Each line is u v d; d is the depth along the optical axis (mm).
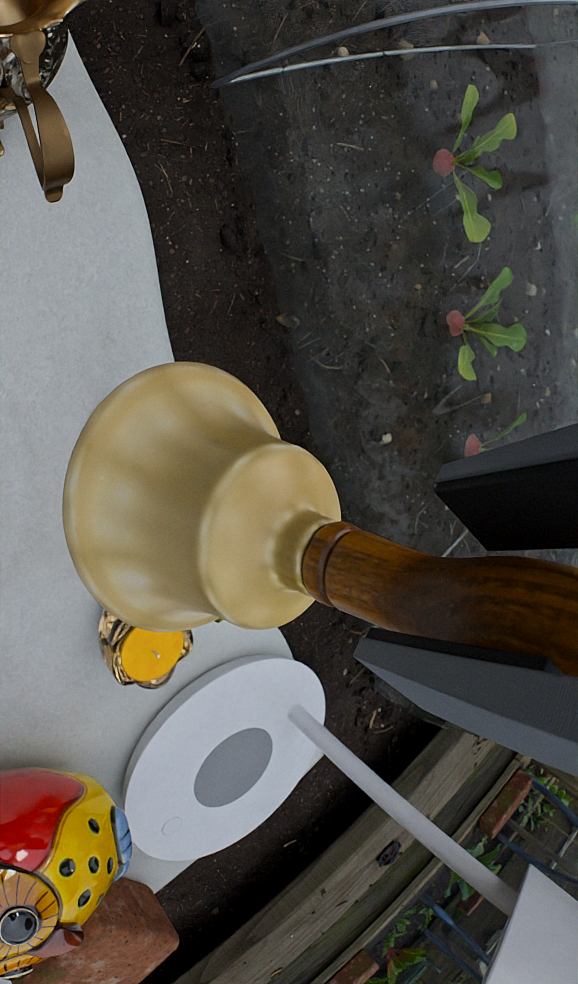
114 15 186
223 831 392
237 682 347
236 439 130
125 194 221
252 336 296
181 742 329
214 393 155
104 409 143
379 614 95
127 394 145
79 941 205
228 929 476
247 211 268
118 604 151
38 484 240
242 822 405
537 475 66
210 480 120
